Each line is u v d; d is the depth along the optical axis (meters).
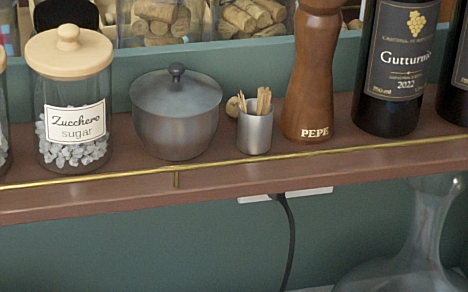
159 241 1.219
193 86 1.012
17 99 1.063
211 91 1.019
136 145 1.052
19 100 1.064
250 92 1.135
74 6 1.220
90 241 1.192
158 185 0.995
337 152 1.020
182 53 1.084
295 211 1.249
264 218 1.242
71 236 1.180
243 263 1.274
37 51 0.952
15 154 1.027
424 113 1.134
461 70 1.075
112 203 0.976
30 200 0.965
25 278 1.197
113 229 1.191
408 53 1.025
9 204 0.958
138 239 1.209
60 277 1.210
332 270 1.322
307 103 1.046
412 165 1.050
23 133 1.060
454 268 1.378
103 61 0.947
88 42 0.970
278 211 1.242
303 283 1.321
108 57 0.954
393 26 1.010
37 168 1.009
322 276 1.323
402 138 1.089
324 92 1.045
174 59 1.086
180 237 1.224
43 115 1.000
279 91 1.144
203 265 1.259
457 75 1.081
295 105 1.053
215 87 1.029
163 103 0.993
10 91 1.056
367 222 1.291
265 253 1.275
